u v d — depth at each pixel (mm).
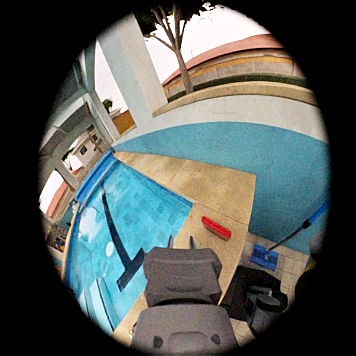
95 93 1251
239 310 363
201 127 461
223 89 265
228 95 272
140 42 304
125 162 1429
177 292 53
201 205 440
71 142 2047
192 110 418
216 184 480
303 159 178
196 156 648
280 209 402
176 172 679
